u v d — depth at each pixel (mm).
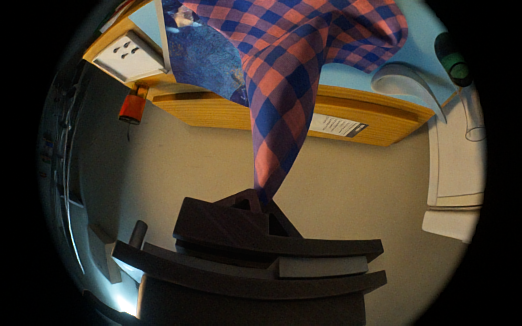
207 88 358
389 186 456
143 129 712
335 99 314
